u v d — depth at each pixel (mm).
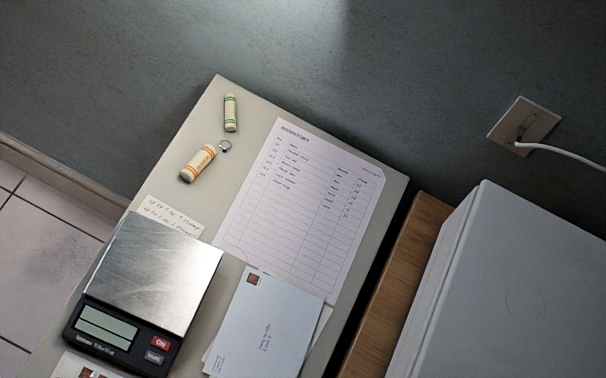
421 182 1621
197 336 1345
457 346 1229
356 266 1476
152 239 1356
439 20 1318
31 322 2015
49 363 1267
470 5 1274
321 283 1443
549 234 1364
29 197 2158
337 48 1448
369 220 1525
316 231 1487
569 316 1302
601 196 1462
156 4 1544
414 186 1638
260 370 1340
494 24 1283
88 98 1851
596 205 1482
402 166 1609
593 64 1266
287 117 1583
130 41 1651
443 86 1417
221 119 1543
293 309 1402
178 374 1309
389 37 1384
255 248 1441
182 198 1450
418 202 1547
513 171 1501
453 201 1626
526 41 1283
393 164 1614
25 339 1994
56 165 2107
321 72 1506
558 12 1223
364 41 1411
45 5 1672
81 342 1275
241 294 1390
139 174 2002
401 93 1467
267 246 1449
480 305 1270
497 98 1390
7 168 2179
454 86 1407
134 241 1346
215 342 1342
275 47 1505
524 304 1291
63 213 2162
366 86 1488
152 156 1922
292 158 1544
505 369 1232
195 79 1659
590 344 1289
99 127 1920
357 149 1592
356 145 1616
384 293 1443
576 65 1279
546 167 1462
